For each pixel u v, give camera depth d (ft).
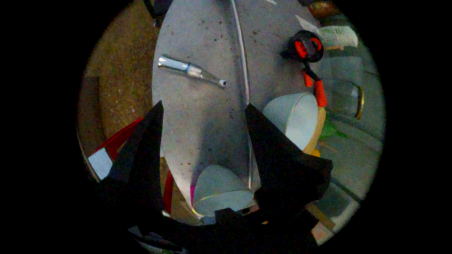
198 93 0.365
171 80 0.313
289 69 0.477
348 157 0.574
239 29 0.254
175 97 0.338
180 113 0.362
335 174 0.738
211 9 0.244
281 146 0.177
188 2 0.183
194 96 0.363
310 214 0.280
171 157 0.396
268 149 0.211
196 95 0.365
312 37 0.241
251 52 0.380
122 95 1.862
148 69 2.082
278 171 0.185
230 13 0.278
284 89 0.501
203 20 0.262
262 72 0.427
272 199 0.543
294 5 0.307
